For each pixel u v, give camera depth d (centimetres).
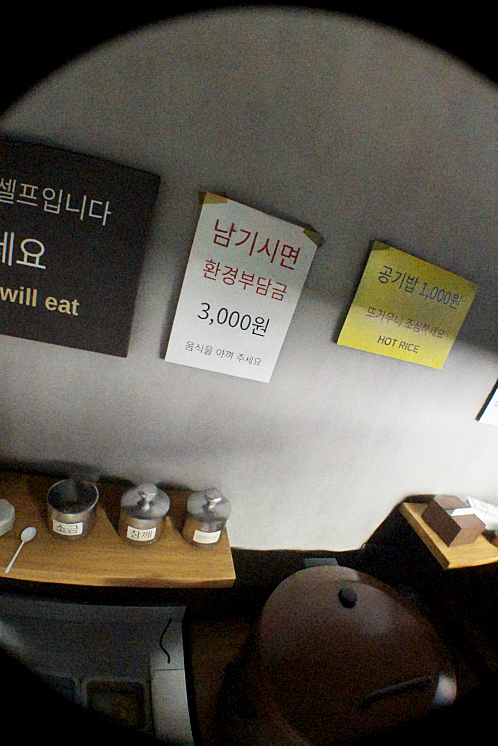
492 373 84.0
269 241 55.5
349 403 76.1
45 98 39.4
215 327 59.6
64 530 51.4
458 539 81.3
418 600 103.9
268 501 83.2
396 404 79.8
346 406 76.3
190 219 52.3
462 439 92.1
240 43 42.5
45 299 49.2
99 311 52.1
